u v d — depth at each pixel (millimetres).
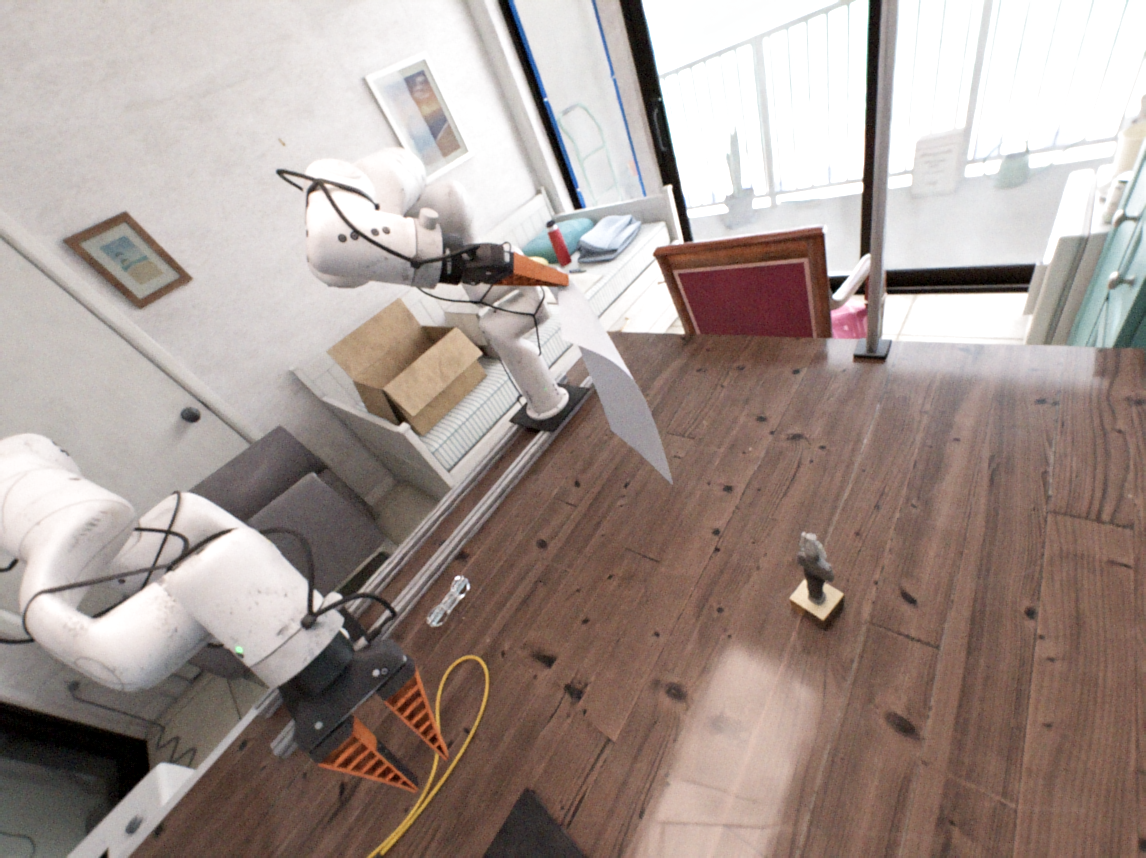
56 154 1496
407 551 1037
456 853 596
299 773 767
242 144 1833
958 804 459
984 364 826
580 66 3156
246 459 1938
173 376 1815
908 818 466
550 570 870
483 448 1835
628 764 594
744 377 1055
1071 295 1363
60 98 1479
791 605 648
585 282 2274
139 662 357
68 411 1630
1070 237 1277
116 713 1902
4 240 1476
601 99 3361
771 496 800
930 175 2573
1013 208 2261
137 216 1659
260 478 1934
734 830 509
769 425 920
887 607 609
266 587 379
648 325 2532
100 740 1794
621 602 764
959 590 591
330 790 724
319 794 727
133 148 1618
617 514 906
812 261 1094
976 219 2313
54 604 358
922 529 663
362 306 2299
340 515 1653
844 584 650
